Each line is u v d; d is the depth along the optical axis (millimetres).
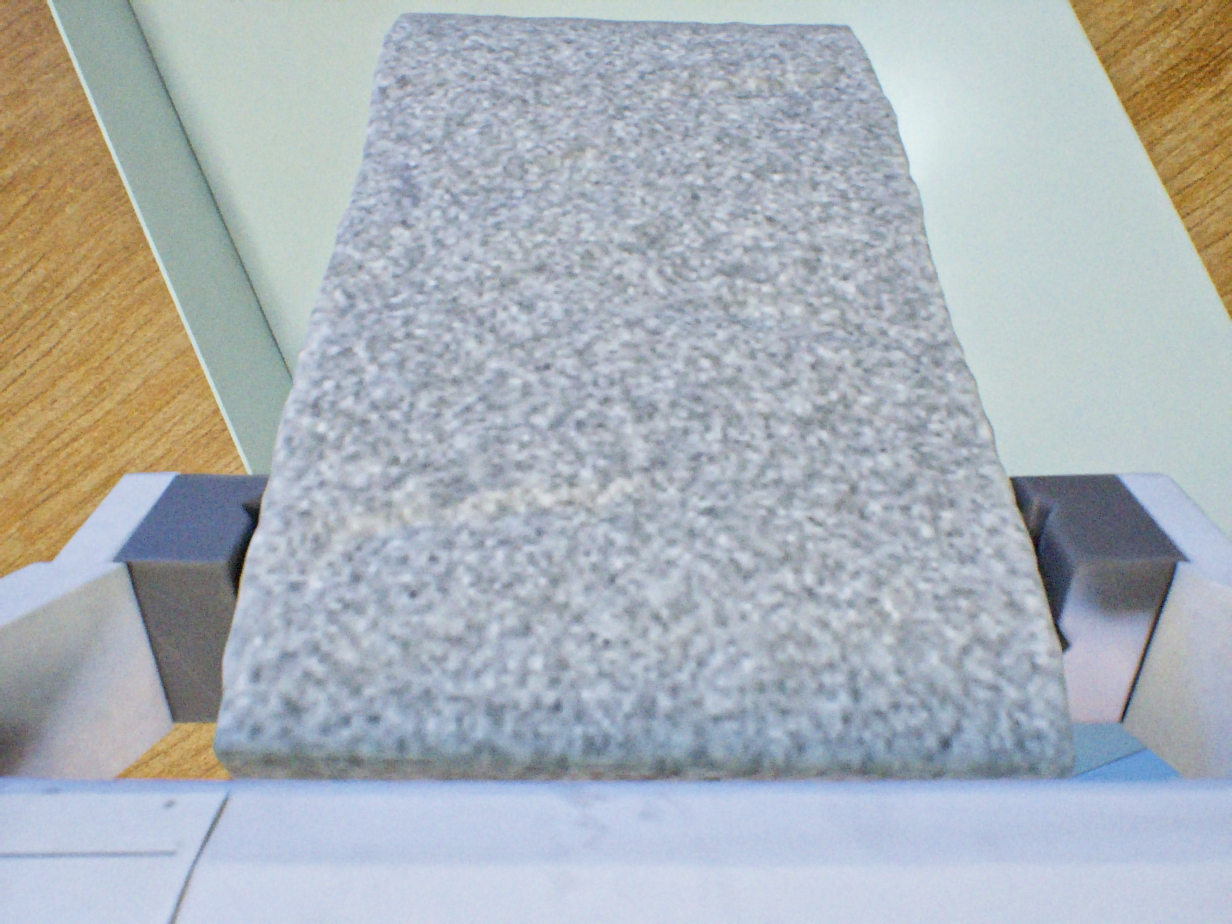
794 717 77
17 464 437
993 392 260
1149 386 252
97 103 237
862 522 88
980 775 76
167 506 88
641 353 100
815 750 75
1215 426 250
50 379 439
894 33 262
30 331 440
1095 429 255
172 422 436
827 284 107
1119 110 252
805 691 78
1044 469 258
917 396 97
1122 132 252
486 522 87
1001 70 258
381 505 87
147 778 428
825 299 105
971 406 97
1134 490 91
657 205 114
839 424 95
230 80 299
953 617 82
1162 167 431
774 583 83
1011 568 85
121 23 287
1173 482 91
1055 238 256
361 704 76
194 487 91
